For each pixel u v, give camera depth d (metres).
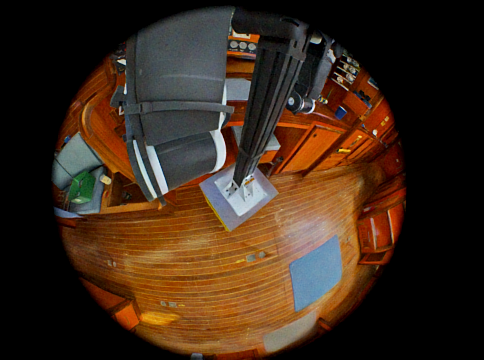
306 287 0.702
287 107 0.242
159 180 0.073
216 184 0.621
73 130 0.366
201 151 0.090
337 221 1.025
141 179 0.062
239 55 0.405
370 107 0.247
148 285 0.644
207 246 0.894
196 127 0.066
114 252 0.708
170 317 0.509
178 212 0.999
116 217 0.752
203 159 0.094
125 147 0.371
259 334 0.458
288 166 0.973
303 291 0.684
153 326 0.388
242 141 0.314
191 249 0.869
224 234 0.950
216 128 0.078
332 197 1.169
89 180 0.521
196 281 0.743
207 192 0.609
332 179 1.297
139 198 0.976
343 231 0.964
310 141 0.651
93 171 0.639
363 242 0.793
